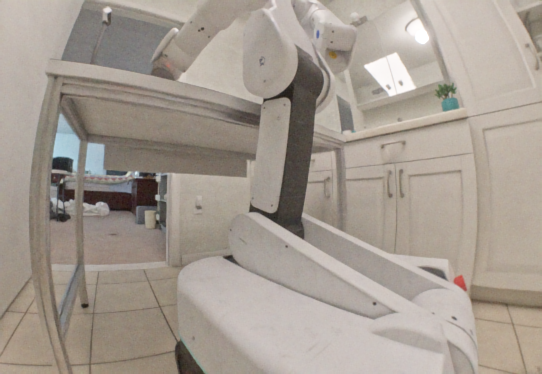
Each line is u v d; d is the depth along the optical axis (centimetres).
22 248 70.4
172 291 94.8
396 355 11.4
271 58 40.1
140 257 143.9
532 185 25.3
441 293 18.3
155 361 44.6
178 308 36.0
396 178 73.4
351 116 144.9
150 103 42.9
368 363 11.8
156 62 48.0
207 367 24.0
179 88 45.8
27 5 46.1
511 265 27.8
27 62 62.1
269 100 47.6
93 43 218.1
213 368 22.6
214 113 51.0
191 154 108.8
